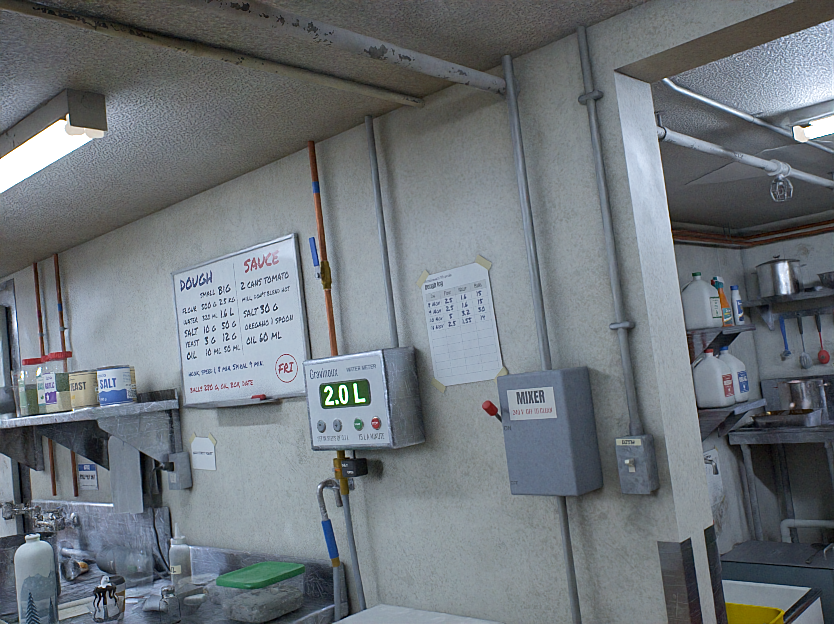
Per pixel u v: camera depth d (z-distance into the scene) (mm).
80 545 3085
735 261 4921
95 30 1300
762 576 3891
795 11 1367
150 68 1528
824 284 4485
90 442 2873
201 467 2551
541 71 1658
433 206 1867
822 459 4720
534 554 1701
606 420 1578
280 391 2252
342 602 2081
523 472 1593
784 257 4834
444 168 1842
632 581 1549
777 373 4879
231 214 2410
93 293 3023
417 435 1877
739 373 4203
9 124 1732
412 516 1938
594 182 1582
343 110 1901
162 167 2190
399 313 1950
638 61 1519
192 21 1357
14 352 3531
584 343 1607
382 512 2008
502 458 1752
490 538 1780
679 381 1572
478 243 1781
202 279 2502
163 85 1619
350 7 1375
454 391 1839
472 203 1789
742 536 4443
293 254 2190
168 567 2561
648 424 1518
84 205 2498
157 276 2707
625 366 1523
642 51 1507
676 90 1993
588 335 1600
